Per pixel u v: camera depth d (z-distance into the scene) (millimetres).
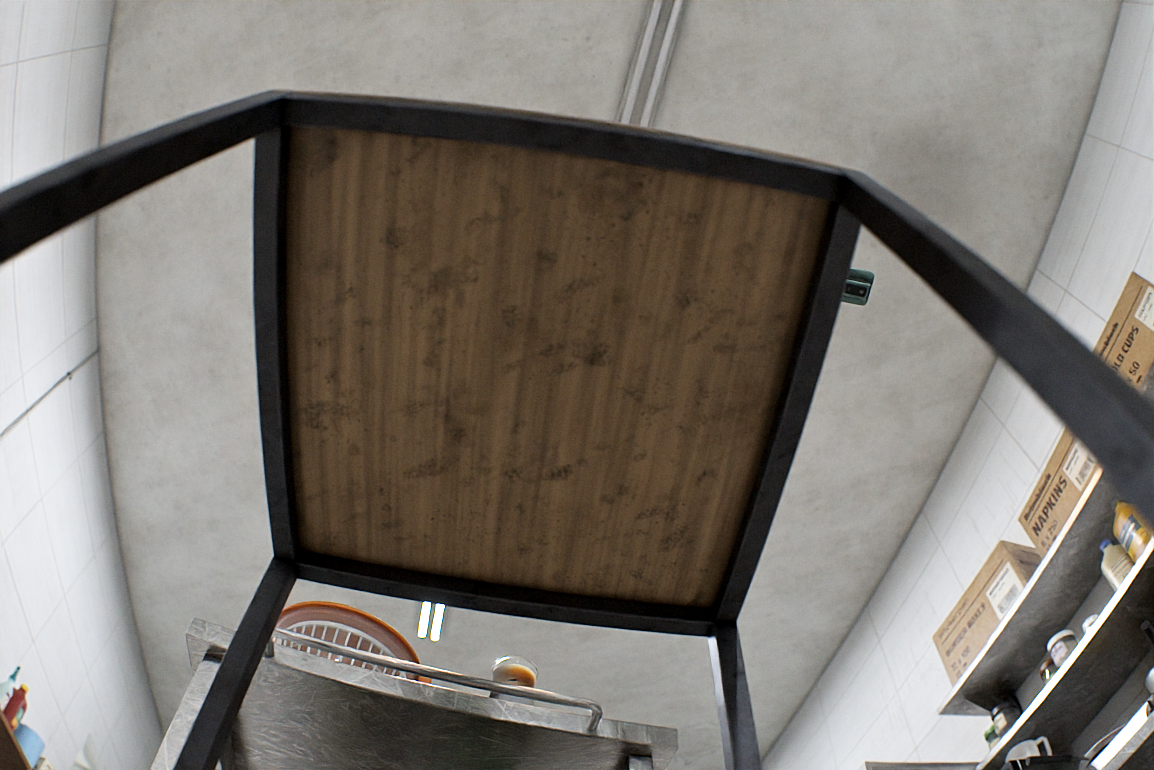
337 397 804
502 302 753
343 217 715
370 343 775
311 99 635
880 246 2903
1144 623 1334
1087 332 2497
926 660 3055
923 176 2767
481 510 866
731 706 780
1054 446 2576
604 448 825
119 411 3316
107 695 3640
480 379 791
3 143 2048
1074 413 300
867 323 3053
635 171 693
